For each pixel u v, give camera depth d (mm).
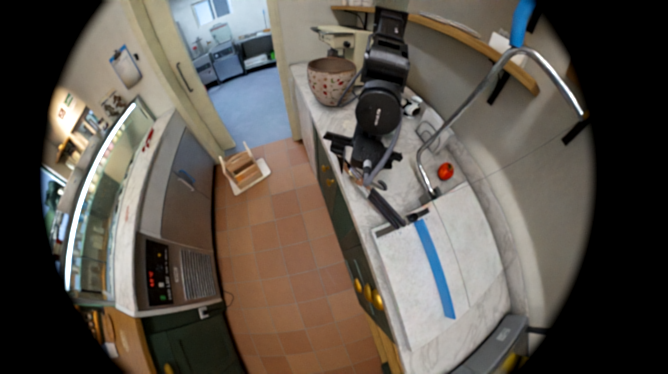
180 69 765
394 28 189
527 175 194
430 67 479
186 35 1802
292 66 981
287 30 765
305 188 1472
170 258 575
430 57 449
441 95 494
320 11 683
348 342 751
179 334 322
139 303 223
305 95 738
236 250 1173
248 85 2669
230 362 465
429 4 274
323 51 979
